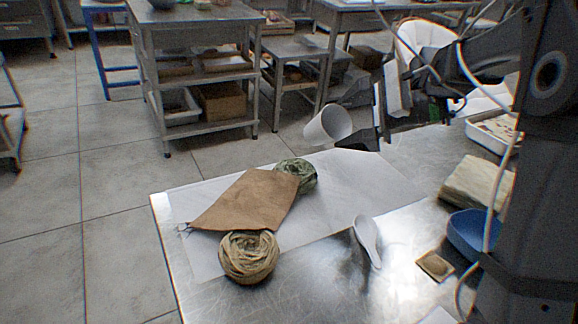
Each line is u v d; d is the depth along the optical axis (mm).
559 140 249
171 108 2288
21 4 2795
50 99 2613
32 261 1454
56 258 1475
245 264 478
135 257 1514
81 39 3774
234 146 2301
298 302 476
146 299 1357
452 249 581
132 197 1820
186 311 452
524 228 275
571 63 232
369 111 2914
